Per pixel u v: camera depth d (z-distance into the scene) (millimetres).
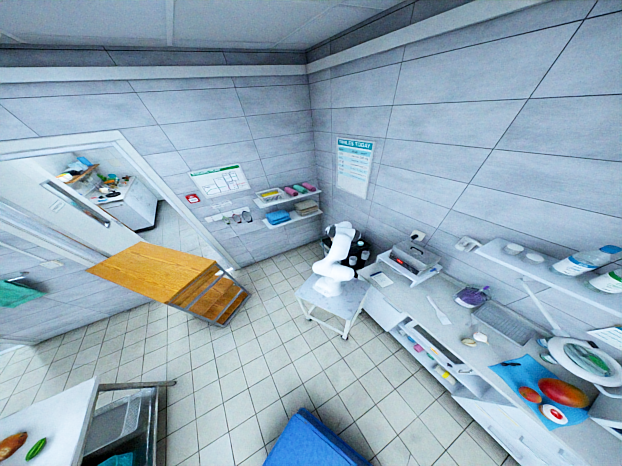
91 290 1811
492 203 871
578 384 818
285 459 1008
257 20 795
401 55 857
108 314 2115
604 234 647
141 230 3658
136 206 3495
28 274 1465
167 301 1254
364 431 1255
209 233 1976
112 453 1118
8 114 933
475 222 978
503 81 652
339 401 1390
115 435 1178
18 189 1327
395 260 1328
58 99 970
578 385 816
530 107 634
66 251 1467
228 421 1344
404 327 1420
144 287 1357
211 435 1292
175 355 1741
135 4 610
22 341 1836
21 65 860
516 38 585
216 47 1082
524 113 651
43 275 1520
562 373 853
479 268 1096
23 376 1687
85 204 1900
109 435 1180
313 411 1355
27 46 836
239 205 1920
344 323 1874
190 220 1783
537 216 766
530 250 832
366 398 1393
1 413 1478
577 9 487
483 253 840
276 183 1943
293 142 1721
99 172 4055
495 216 889
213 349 1760
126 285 1386
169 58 1046
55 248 1419
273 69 1268
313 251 2822
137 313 2147
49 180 1657
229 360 1673
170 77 1078
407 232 1424
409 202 1259
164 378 1594
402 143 1078
